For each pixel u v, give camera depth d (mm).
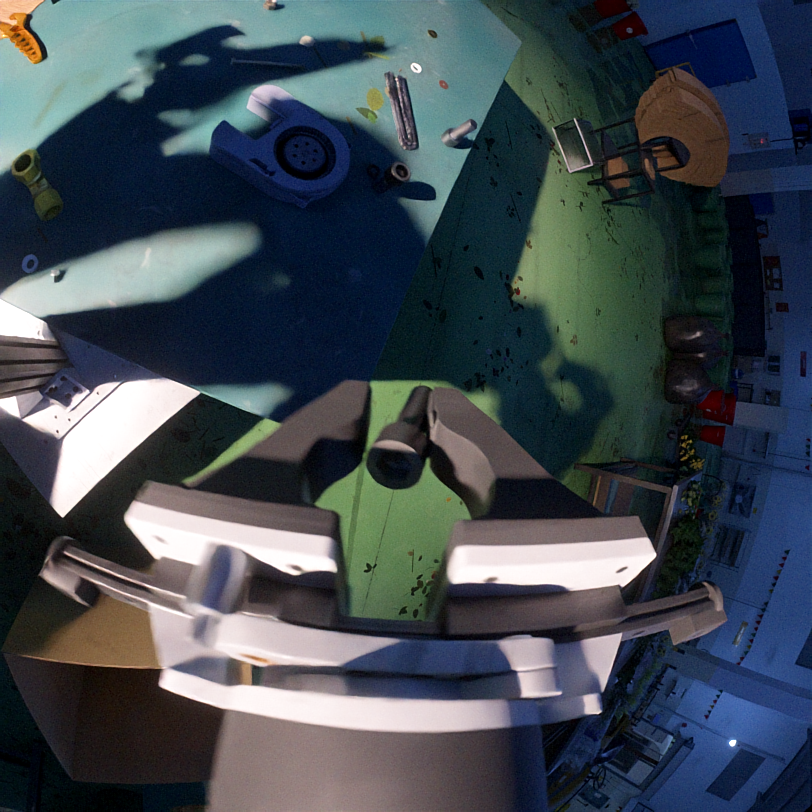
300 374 417
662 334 3272
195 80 277
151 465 939
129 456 896
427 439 112
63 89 183
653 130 1555
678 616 58
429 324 1471
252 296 373
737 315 5879
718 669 4097
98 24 169
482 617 58
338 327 437
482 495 94
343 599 72
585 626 57
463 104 504
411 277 487
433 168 485
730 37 2320
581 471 2379
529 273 1809
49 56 149
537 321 1881
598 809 6702
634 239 2689
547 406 2015
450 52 473
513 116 1656
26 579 663
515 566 54
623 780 6826
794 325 7019
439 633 60
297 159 342
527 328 1836
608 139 2084
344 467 109
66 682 538
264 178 329
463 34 484
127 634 547
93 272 268
